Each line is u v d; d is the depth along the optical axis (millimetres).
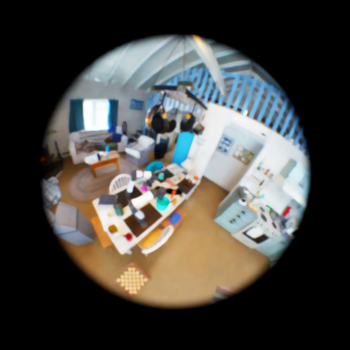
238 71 1915
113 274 743
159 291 728
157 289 749
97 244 995
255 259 1224
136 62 1594
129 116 3633
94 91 1895
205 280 941
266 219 1247
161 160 3788
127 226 883
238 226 1599
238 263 1191
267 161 1346
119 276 602
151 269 990
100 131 2694
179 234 1621
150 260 1106
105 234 825
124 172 2605
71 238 649
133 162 3038
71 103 1469
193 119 885
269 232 1100
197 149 2293
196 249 1419
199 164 2403
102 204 939
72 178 1722
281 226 1101
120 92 2634
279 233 969
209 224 1950
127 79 2142
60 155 1816
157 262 1107
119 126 3539
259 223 1227
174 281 896
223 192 3135
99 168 2193
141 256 1120
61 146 1886
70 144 1867
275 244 1049
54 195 1066
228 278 948
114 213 947
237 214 1562
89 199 1548
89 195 1620
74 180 1709
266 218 1250
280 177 1146
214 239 1645
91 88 1750
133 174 1041
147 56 1397
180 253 1313
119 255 1013
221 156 3027
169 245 1399
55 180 1292
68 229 566
